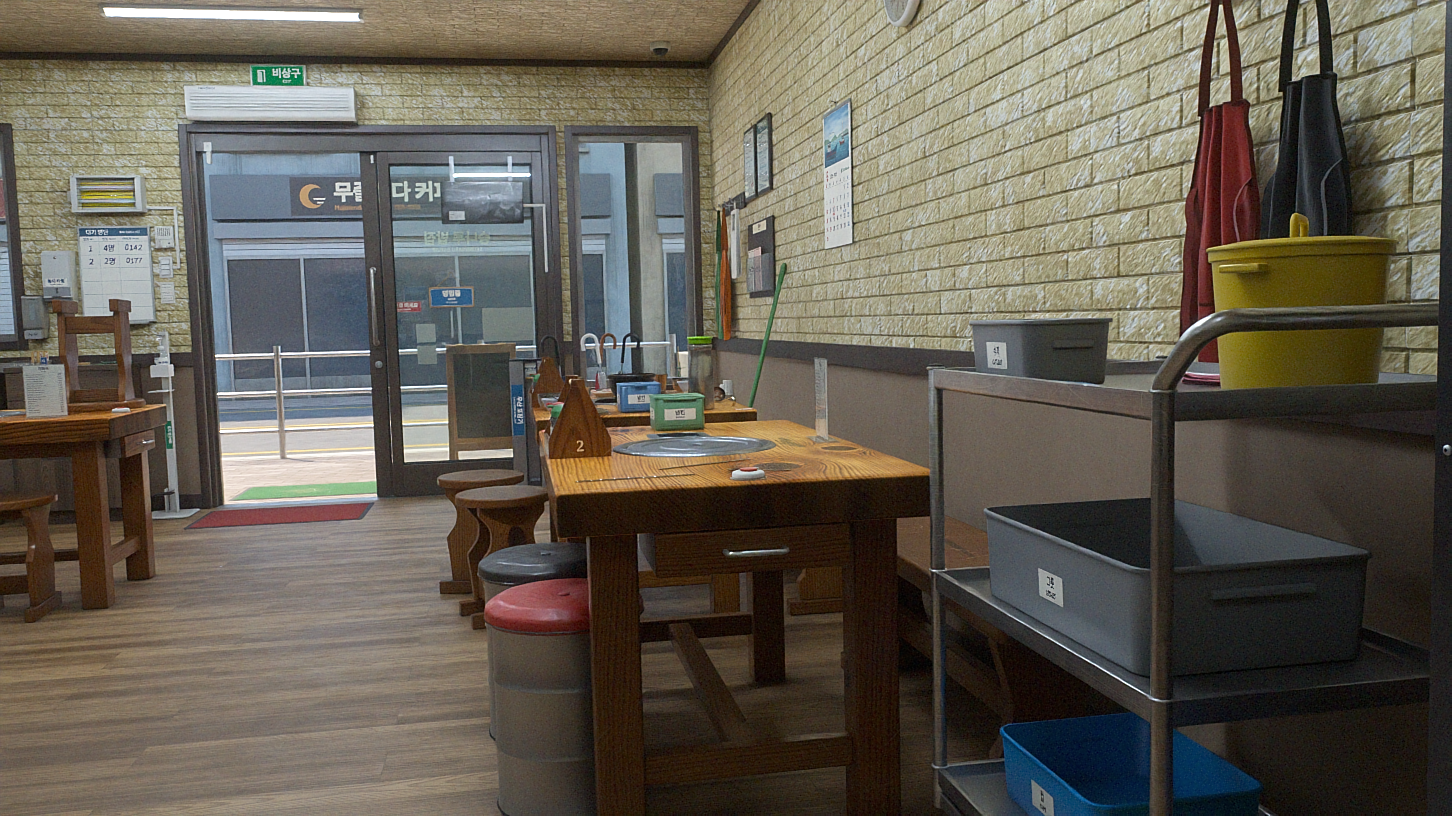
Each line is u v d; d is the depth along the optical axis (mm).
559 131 6860
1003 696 2518
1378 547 1693
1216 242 1965
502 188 6826
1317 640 1476
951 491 3349
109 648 3726
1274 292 1370
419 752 2742
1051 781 1753
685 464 2353
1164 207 2209
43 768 2704
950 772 2012
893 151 3730
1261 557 1707
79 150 6383
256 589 4522
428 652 3583
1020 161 2814
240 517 6263
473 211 6805
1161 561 1278
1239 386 1426
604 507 2035
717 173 6825
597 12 5795
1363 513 1720
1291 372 1373
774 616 3197
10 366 6369
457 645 3653
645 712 2980
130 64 6404
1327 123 1698
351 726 2934
